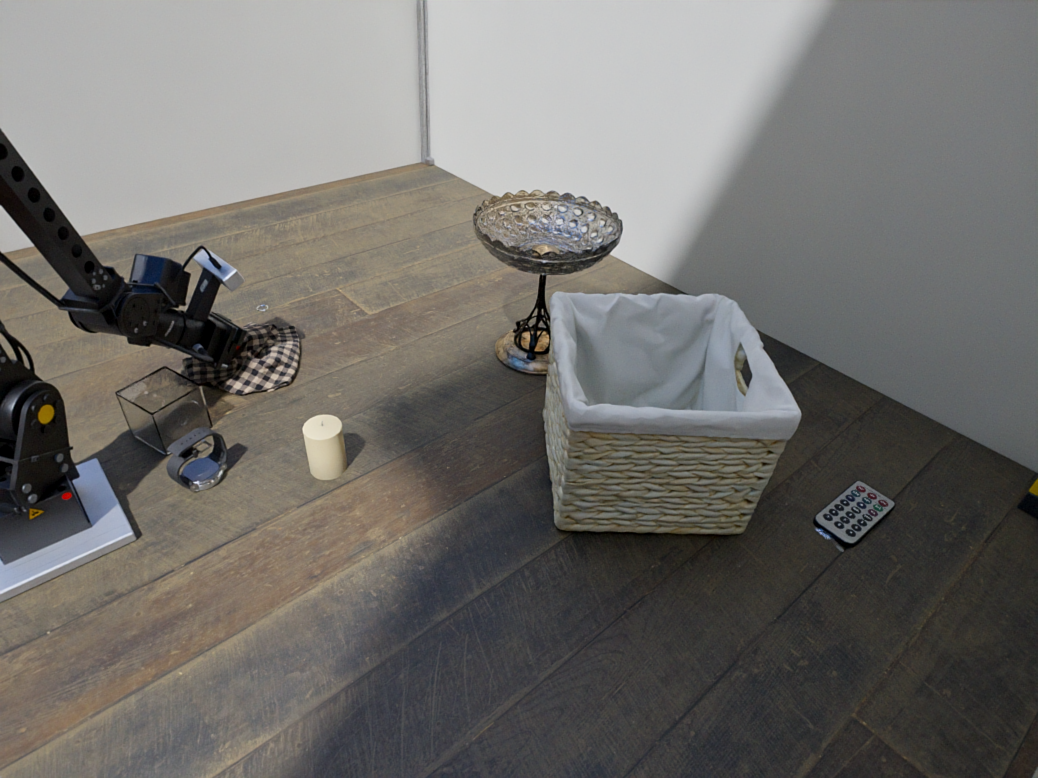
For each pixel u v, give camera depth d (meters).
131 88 1.342
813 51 0.997
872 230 1.025
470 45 1.578
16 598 0.723
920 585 0.798
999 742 0.652
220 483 0.872
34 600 0.722
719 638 0.728
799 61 1.018
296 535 0.810
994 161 0.875
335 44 1.566
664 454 0.747
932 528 0.873
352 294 1.277
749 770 0.620
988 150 0.875
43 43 1.219
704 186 1.226
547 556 0.804
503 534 0.828
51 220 0.744
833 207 1.058
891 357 1.073
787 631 0.739
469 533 0.827
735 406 0.855
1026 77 0.819
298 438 0.948
